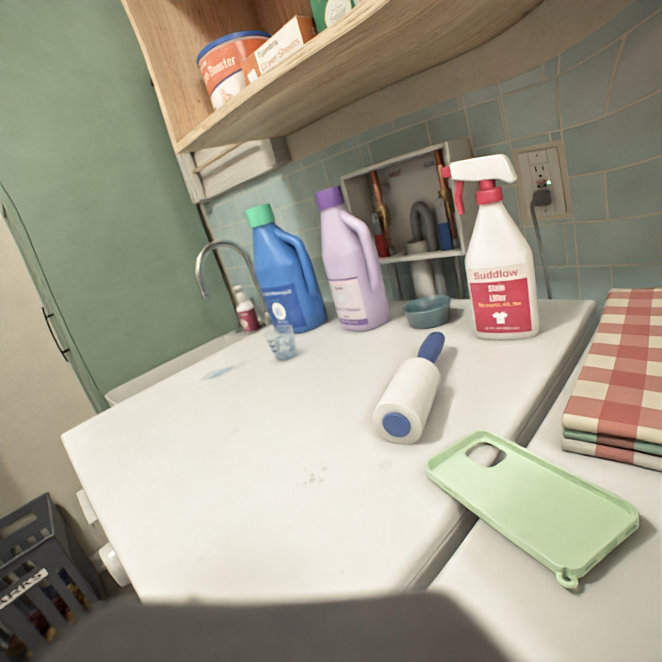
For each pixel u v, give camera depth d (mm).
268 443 468
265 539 328
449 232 727
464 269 810
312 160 976
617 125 521
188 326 1464
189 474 454
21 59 1062
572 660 191
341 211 697
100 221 1229
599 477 281
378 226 838
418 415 373
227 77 688
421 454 374
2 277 1346
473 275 531
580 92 532
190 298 1461
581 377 343
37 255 1108
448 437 386
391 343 648
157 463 498
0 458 1382
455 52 591
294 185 1061
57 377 1515
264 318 1325
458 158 660
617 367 340
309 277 803
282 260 788
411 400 382
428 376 427
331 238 699
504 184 677
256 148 1092
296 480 390
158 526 380
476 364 504
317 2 511
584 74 524
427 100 704
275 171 1091
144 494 439
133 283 1320
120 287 1293
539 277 706
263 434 491
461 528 317
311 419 491
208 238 1543
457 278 784
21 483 1432
